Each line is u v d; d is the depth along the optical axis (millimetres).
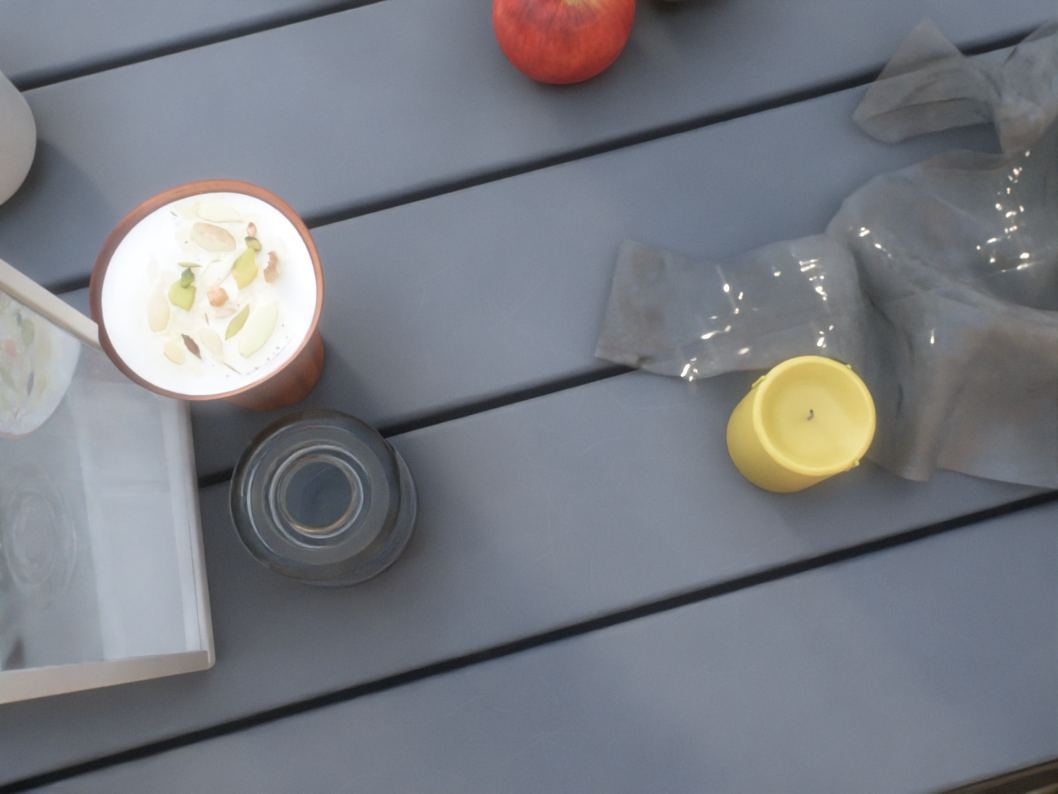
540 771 463
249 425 496
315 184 521
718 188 518
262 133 527
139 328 397
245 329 395
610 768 462
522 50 489
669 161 521
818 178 518
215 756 465
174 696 471
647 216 515
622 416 495
